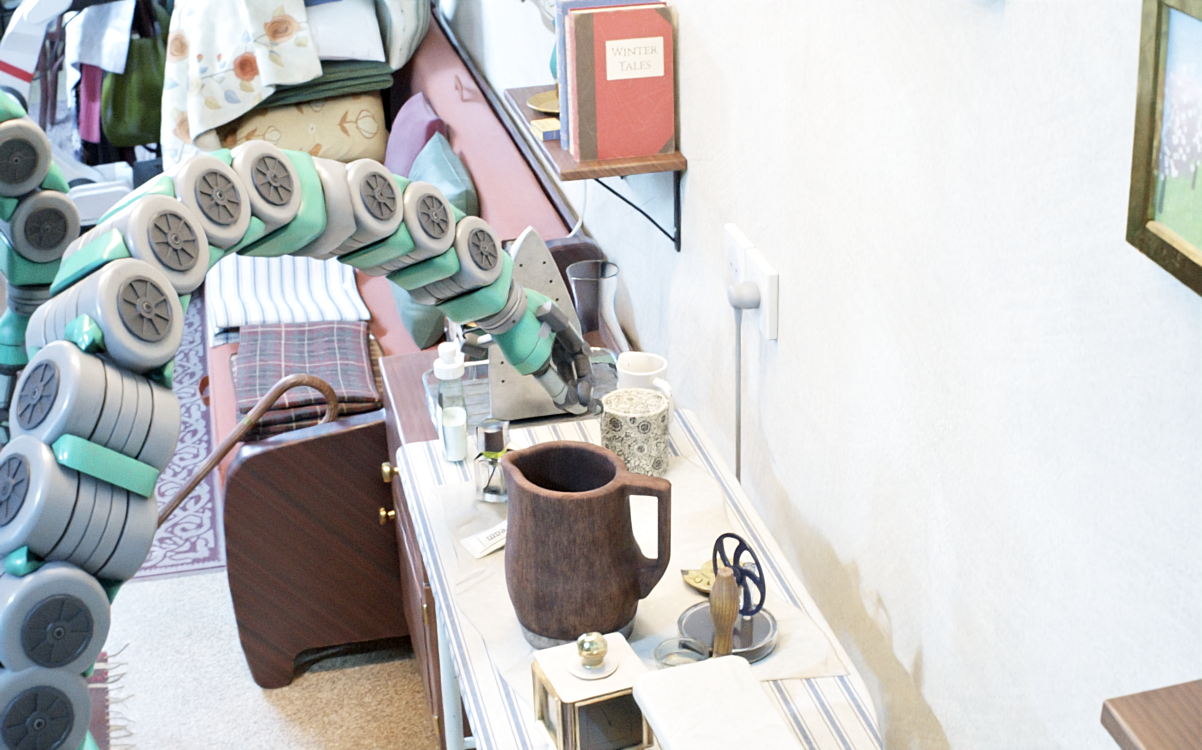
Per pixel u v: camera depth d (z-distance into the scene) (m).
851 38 1.658
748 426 2.209
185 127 3.971
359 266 1.662
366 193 1.583
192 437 3.976
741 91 2.043
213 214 1.406
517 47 3.534
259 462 2.880
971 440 1.506
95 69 4.887
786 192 1.929
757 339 2.119
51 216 1.567
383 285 3.617
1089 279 1.245
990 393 1.453
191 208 1.390
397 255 1.645
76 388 1.243
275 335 3.257
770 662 1.617
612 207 2.835
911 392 1.635
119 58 4.792
